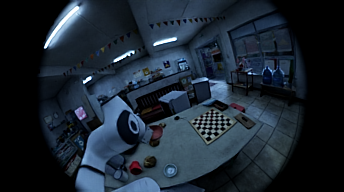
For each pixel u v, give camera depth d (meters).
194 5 1.158
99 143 0.099
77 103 1.737
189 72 2.638
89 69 1.985
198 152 0.416
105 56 2.108
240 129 0.415
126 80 4.563
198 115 0.821
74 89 1.594
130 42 2.180
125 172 0.320
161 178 0.292
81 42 0.798
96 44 1.241
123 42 1.955
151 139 0.324
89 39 0.918
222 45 2.301
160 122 0.942
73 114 1.733
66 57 0.708
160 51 4.577
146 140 0.273
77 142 0.854
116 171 0.290
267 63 1.008
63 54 0.568
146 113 2.123
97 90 4.172
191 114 0.889
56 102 1.190
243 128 0.406
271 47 0.742
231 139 0.388
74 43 0.651
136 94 2.447
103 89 4.287
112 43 1.667
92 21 0.586
